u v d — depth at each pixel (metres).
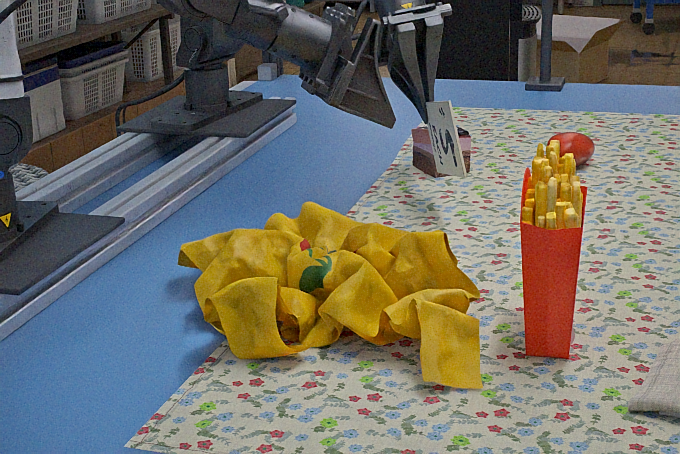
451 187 1.320
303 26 1.120
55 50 3.489
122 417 0.823
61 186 1.261
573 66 4.760
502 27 3.276
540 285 0.853
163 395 0.853
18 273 0.986
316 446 0.772
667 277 1.033
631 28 6.237
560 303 0.858
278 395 0.844
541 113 1.644
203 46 1.454
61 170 1.316
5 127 1.000
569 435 0.772
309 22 1.125
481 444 0.766
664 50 5.600
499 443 0.766
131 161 1.427
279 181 1.373
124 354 0.925
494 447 0.761
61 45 3.518
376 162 1.436
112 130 4.133
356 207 1.263
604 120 1.590
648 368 0.863
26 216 1.108
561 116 1.622
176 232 1.209
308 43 1.124
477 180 1.342
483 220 1.204
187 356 0.916
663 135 1.502
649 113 1.622
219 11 1.068
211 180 1.363
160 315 0.998
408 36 1.198
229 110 1.521
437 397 0.832
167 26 4.479
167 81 4.548
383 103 1.151
